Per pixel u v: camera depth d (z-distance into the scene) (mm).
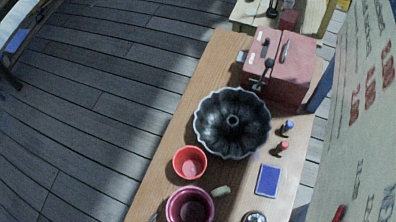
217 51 1116
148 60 2185
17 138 1926
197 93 1027
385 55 302
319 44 1186
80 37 2394
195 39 2266
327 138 511
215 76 1058
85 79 2145
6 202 1661
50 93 2119
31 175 1772
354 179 309
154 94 2028
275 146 909
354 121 380
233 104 969
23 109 2057
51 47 2376
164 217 822
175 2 2510
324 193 413
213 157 906
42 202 1669
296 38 923
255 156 898
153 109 1966
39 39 2459
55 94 2100
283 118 956
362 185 278
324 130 1802
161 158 916
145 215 827
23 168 1800
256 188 837
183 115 987
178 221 765
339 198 338
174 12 2441
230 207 825
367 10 411
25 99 2108
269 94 948
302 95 871
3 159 1841
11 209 1636
